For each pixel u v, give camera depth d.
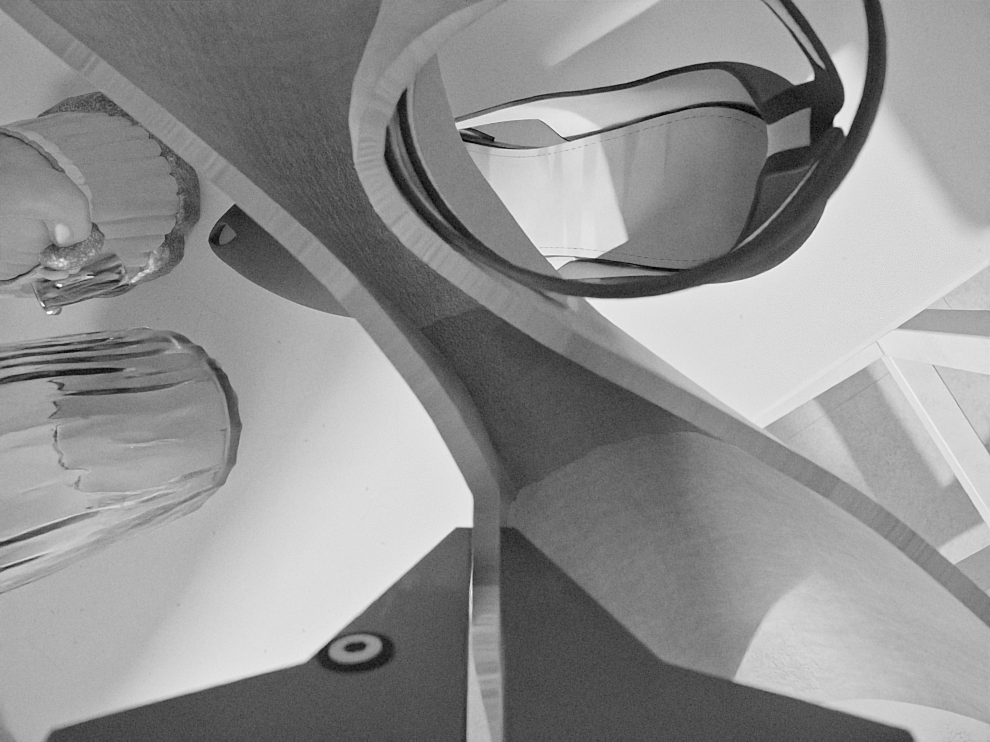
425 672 0.087
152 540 0.357
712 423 0.130
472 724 1.236
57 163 0.273
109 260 0.301
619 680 0.086
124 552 0.359
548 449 0.219
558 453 0.220
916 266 0.313
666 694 0.083
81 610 0.363
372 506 0.344
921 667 0.186
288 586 0.351
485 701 0.125
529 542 0.124
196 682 0.359
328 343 0.341
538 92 0.324
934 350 0.772
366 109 0.118
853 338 0.317
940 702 0.190
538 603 0.104
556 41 0.322
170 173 0.324
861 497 0.135
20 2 0.132
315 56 0.211
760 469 0.172
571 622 0.099
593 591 0.212
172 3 0.185
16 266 0.269
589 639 0.095
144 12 0.175
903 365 0.929
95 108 0.326
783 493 0.174
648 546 0.221
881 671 0.199
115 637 0.362
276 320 0.343
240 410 0.348
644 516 0.220
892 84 0.309
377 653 0.090
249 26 0.201
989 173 0.307
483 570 0.122
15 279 0.277
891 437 1.137
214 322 0.346
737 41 0.314
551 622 0.099
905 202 0.312
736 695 0.083
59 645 0.366
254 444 0.348
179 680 0.360
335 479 0.345
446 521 0.341
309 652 0.352
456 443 0.121
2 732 0.372
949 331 0.721
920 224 0.311
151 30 0.175
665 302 0.324
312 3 0.208
